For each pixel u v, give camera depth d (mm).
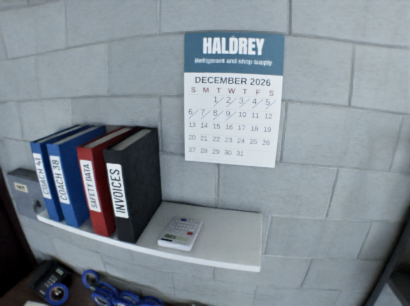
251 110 705
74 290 1121
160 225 739
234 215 802
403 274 743
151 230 711
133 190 626
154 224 743
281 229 826
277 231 832
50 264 1177
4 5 767
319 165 721
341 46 583
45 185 660
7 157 1072
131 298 1130
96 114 835
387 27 531
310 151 710
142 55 724
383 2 514
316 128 683
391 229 726
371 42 555
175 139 798
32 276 1166
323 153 702
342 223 764
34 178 948
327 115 662
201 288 1027
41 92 864
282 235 833
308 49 611
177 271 1018
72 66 791
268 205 805
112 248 1070
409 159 633
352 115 642
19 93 898
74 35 747
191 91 723
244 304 1014
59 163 611
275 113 692
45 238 1221
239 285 969
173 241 638
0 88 918
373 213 724
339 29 567
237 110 714
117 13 689
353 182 707
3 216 1211
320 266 847
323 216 773
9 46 826
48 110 885
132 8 674
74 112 855
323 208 763
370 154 664
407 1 503
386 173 669
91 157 573
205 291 1030
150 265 1045
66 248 1189
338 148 685
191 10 644
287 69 646
